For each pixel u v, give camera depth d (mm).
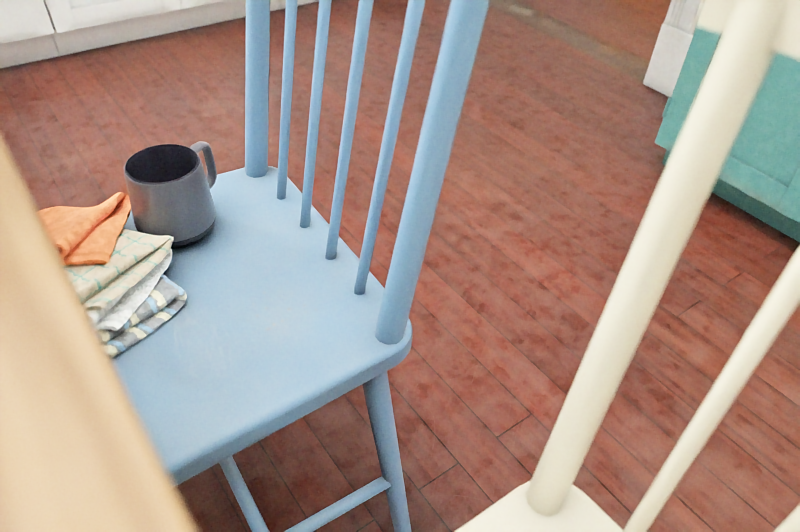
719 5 298
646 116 1910
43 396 214
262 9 704
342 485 995
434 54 2171
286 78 701
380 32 2289
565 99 1969
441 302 1299
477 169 1663
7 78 1924
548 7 2537
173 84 1938
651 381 1171
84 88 1898
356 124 1807
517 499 512
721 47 302
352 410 1098
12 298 246
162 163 717
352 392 1126
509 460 1039
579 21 2442
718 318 1298
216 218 761
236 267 699
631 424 1100
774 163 1397
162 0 2063
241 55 2105
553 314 1287
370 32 2286
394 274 574
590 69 2134
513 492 519
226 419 556
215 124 1776
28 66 1987
